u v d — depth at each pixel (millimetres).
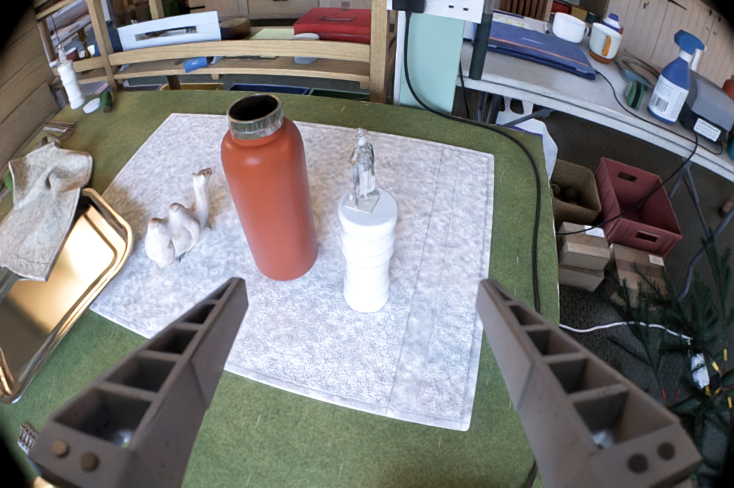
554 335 91
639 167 1651
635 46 2242
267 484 290
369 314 403
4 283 389
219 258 442
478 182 533
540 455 69
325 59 827
